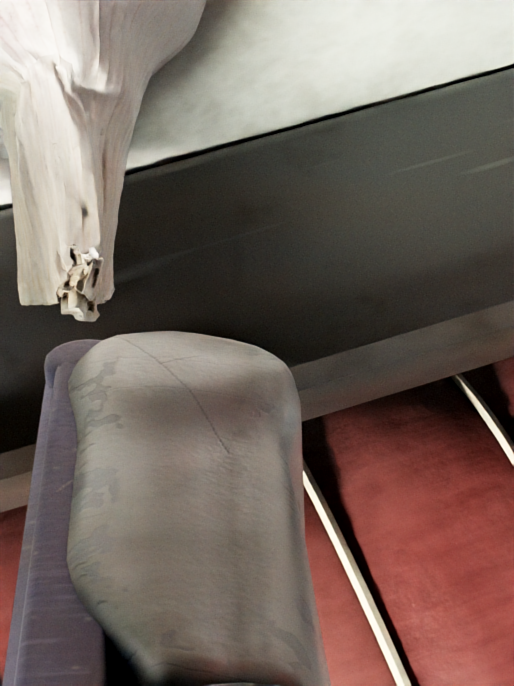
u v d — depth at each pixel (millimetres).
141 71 197
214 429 90
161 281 262
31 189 185
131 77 195
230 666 72
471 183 272
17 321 259
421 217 267
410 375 241
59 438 90
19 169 186
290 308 255
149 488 84
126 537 80
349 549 314
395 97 294
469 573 309
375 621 306
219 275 262
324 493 324
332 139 283
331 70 283
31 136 187
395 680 305
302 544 84
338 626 306
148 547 79
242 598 77
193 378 94
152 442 88
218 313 256
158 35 200
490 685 304
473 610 307
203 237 268
